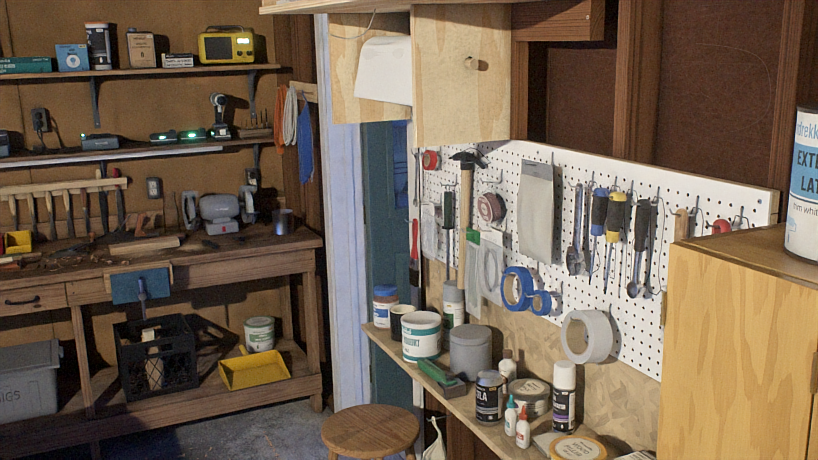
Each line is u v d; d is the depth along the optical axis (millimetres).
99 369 3948
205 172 3991
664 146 1643
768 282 944
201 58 3724
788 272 943
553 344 1924
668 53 1600
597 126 1840
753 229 1147
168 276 3270
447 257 2303
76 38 3611
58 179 3708
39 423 3401
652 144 1658
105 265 3290
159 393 3632
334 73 2333
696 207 1406
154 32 3746
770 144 1397
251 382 3749
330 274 3556
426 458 2000
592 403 1803
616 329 1668
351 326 3631
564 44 1918
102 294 3317
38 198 3690
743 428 1010
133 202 3875
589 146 1877
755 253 1025
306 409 3941
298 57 3755
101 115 3727
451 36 1811
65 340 3881
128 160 3822
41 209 3706
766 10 1370
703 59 1516
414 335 2191
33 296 3203
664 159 1648
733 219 1335
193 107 3897
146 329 3732
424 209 2387
